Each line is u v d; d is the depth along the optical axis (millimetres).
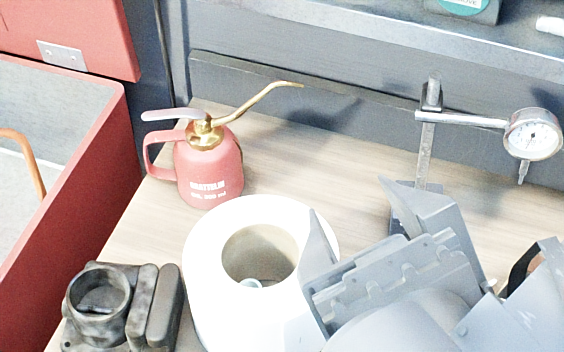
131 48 1118
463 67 1008
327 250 478
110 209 1203
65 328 930
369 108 1069
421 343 311
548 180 1046
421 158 923
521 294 348
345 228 1024
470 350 350
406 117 1057
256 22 1074
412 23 802
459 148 1062
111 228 1221
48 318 1096
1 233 1267
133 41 1178
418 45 816
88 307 924
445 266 446
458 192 1054
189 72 1138
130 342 884
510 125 835
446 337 321
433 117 862
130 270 943
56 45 1153
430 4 827
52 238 1059
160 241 1019
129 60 1126
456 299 443
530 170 1045
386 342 310
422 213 467
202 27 1113
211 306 837
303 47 1077
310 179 1073
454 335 355
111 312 920
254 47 1106
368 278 447
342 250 1004
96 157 1123
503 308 349
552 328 337
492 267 981
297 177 1076
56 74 1183
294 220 900
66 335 925
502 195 1048
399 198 495
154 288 912
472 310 355
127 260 1002
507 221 1023
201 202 1037
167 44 1159
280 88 1099
